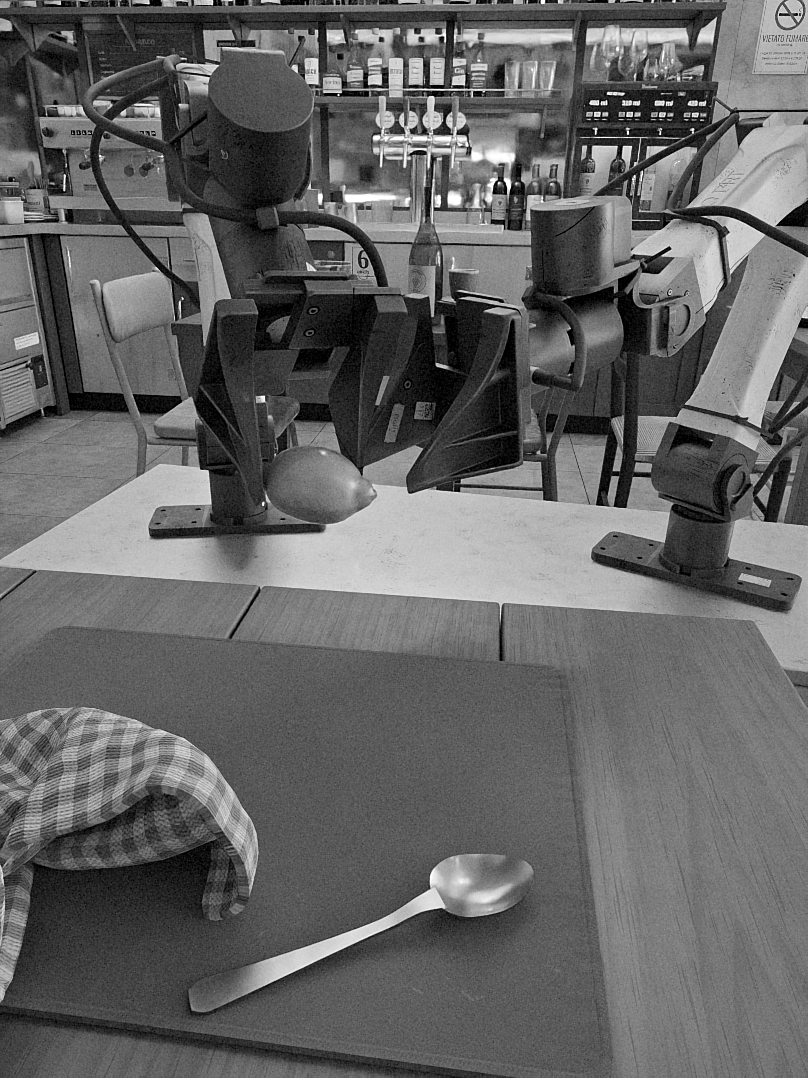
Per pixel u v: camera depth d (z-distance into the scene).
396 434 0.532
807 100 3.522
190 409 2.177
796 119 3.557
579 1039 0.261
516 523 0.903
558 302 0.515
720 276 0.603
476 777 0.379
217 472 0.848
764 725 0.427
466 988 0.277
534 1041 0.260
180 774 0.283
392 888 0.317
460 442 0.480
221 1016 0.266
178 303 3.583
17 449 3.325
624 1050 0.262
